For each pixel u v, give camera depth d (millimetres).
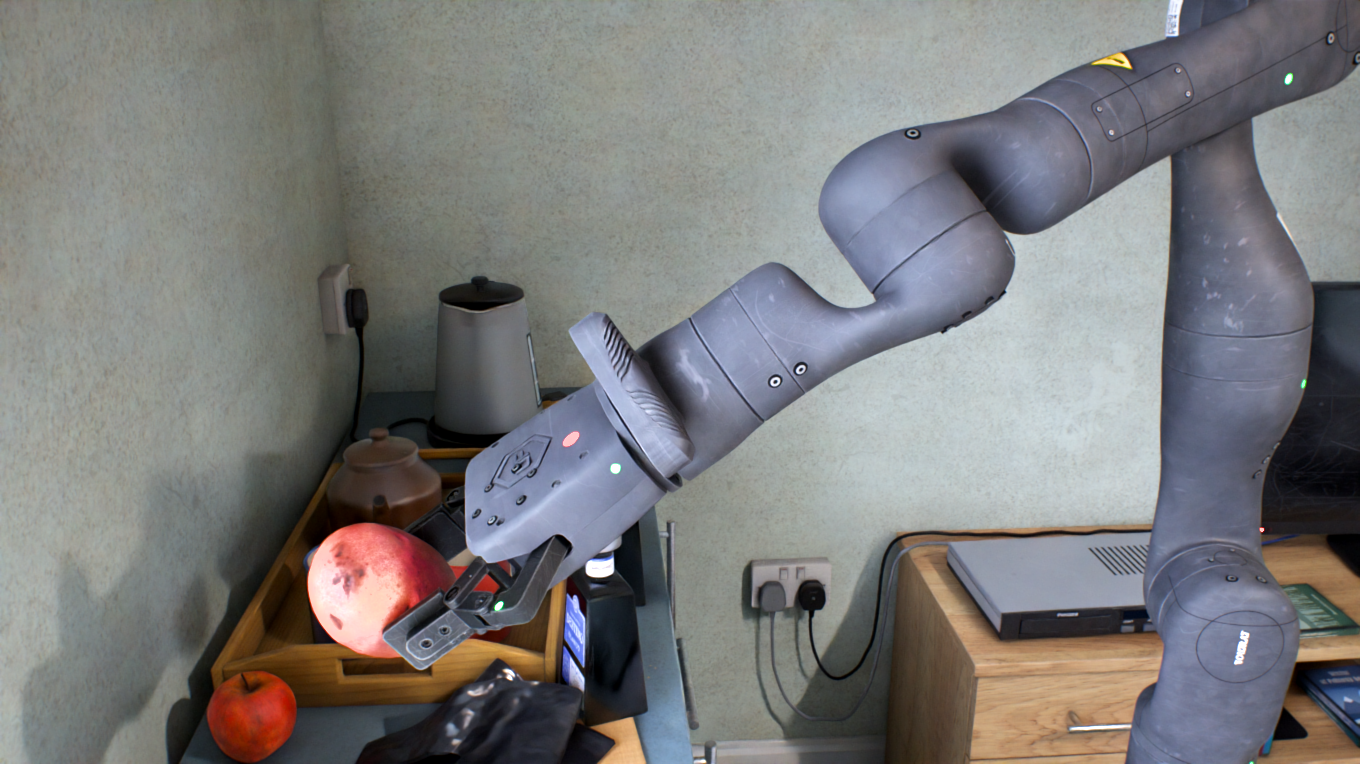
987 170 590
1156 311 1931
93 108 865
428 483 1266
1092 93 591
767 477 1988
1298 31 632
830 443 1973
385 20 1669
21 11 750
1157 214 1870
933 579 1864
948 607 1782
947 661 1792
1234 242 727
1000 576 1771
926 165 550
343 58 1684
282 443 1374
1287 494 1851
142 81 965
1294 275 728
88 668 830
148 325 966
